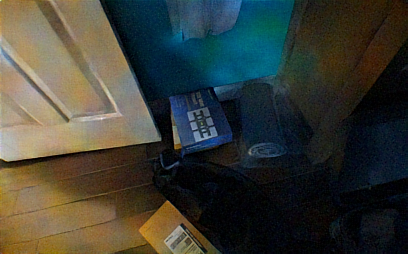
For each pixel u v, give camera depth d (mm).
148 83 1094
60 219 974
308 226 893
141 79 1066
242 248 858
